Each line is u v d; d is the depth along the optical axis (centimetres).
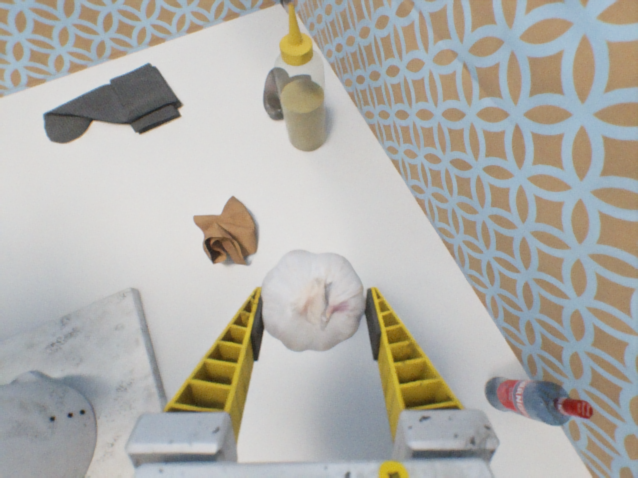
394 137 49.8
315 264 14.8
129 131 58.1
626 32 18.0
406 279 47.4
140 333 43.9
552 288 31.8
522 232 32.4
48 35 56.7
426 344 44.2
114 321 44.6
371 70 47.7
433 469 8.3
